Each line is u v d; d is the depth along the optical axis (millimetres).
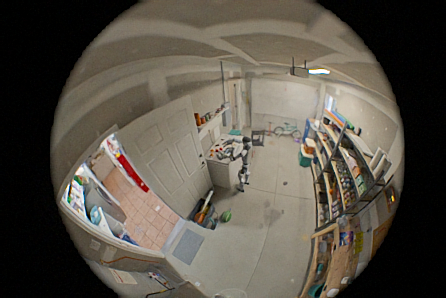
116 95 535
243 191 2389
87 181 989
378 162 391
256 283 904
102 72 261
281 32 364
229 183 2325
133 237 1436
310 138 2817
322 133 2361
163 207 2159
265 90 3450
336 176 1323
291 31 305
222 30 427
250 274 1068
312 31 167
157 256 1110
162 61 829
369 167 534
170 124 1100
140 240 1431
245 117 4495
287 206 1994
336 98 1820
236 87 3479
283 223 1731
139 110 833
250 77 3337
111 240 470
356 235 456
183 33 373
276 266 1101
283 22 226
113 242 480
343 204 918
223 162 1968
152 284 419
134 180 2041
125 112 689
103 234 414
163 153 1129
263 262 1216
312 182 2319
